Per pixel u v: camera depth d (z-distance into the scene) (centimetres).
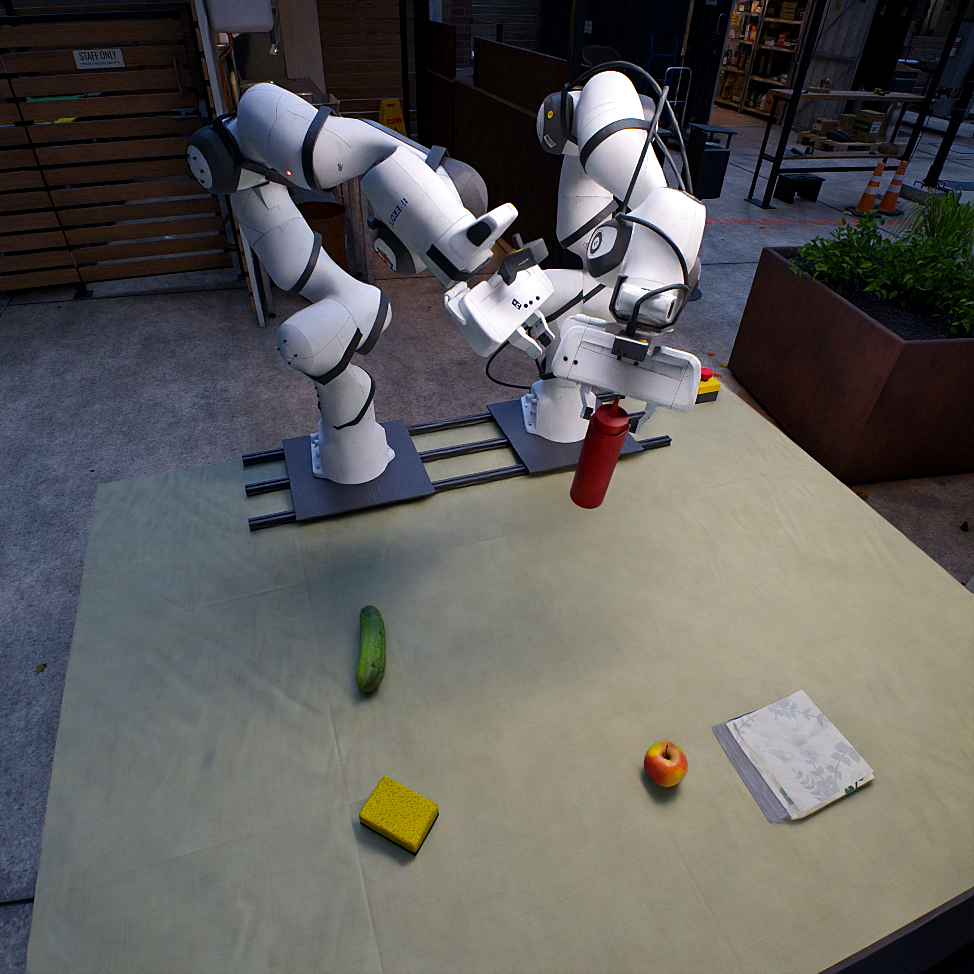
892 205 584.0
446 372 326.5
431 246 77.9
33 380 312.3
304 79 538.3
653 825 85.0
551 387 143.0
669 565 122.8
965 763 92.2
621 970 72.0
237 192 107.9
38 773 160.7
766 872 80.5
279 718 95.9
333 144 89.3
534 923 75.7
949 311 249.9
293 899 76.9
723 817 86.0
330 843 82.2
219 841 81.8
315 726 95.1
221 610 111.5
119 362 327.7
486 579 118.9
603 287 126.5
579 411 145.5
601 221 121.5
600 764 91.6
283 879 78.6
